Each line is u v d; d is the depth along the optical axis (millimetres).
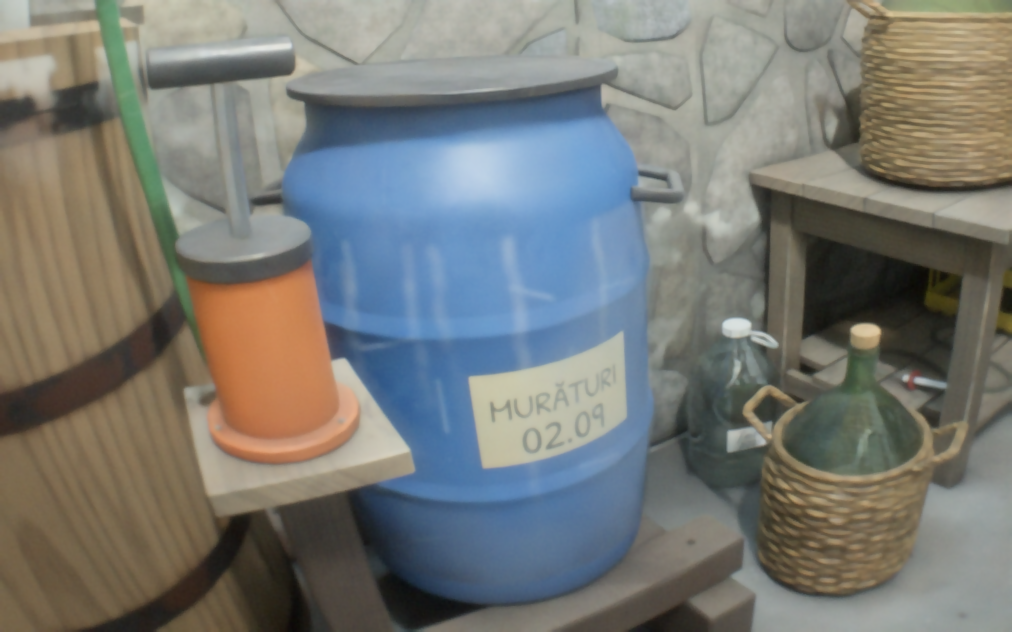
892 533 865
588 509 704
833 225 1331
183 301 421
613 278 708
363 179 631
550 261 652
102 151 457
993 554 907
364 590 416
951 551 941
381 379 634
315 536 396
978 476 1134
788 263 1427
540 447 659
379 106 618
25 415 336
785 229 1424
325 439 375
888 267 1794
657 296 1352
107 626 336
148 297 488
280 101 939
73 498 353
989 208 1089
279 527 793
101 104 457
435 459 639
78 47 432
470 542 659
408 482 648
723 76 1387
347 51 989
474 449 639
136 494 409
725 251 1432
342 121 654
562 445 672
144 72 560
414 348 621
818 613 855
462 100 623
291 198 674
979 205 1110
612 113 1250
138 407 439
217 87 371
